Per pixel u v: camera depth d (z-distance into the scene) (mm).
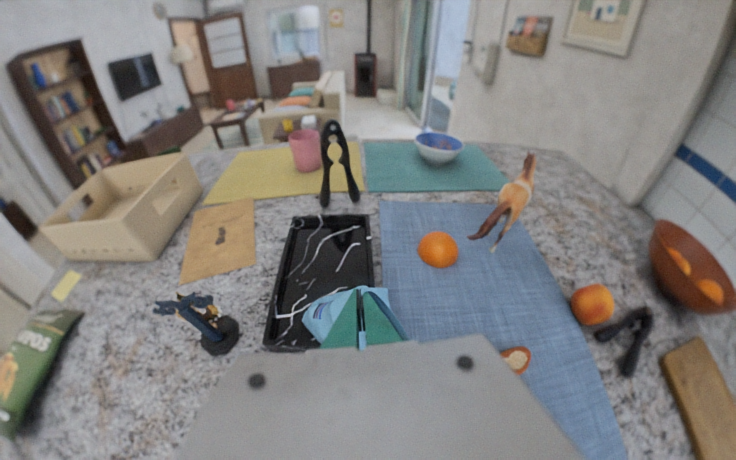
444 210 506
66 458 115
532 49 946
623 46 503
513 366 252
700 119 320
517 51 1115
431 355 78
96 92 1511
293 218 430
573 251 426
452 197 546
